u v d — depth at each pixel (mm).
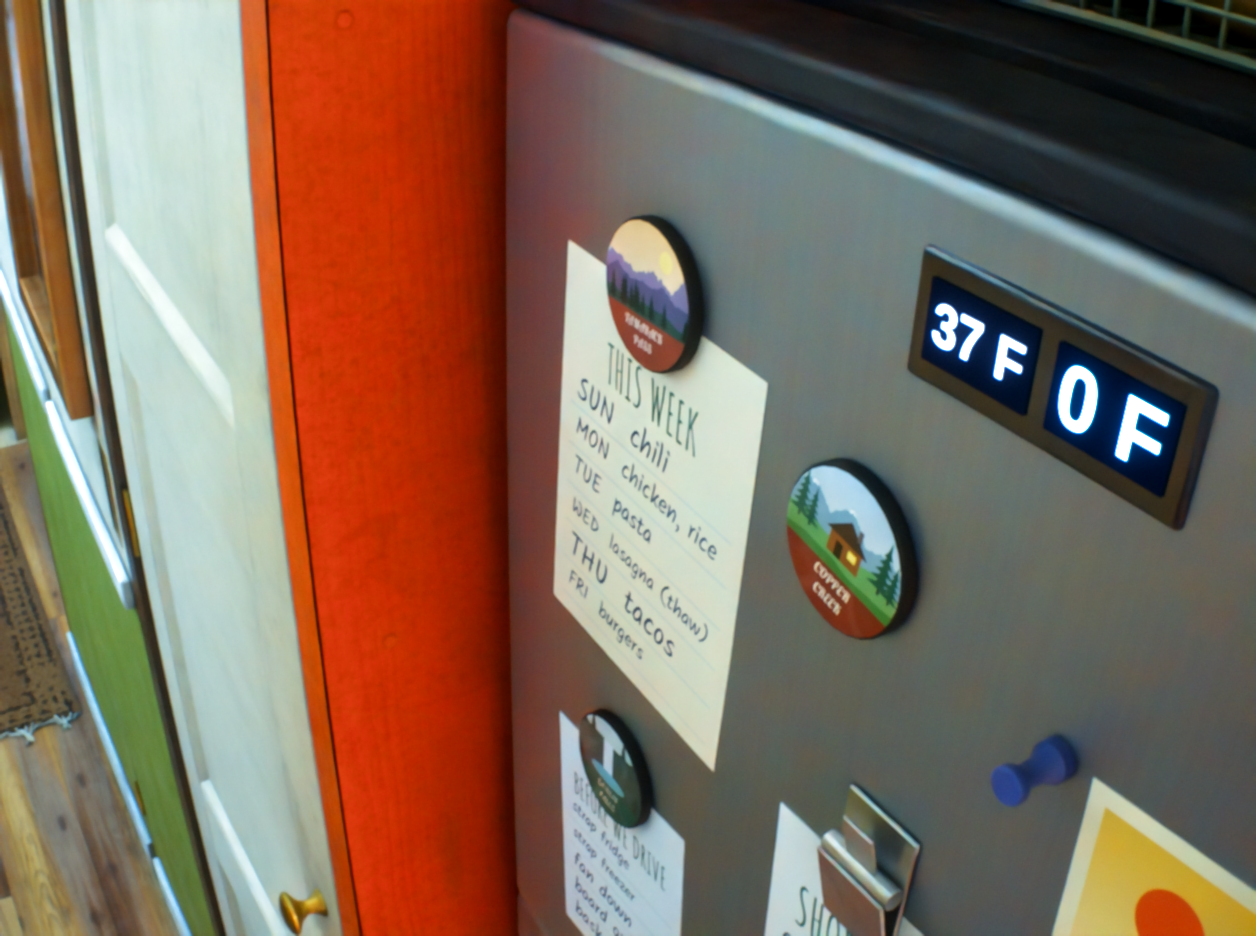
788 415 382
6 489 3043
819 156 340
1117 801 301
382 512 571
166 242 769
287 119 464
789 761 428
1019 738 328
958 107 294
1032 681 319
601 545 505
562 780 601
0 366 3643
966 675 341
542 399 520
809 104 339
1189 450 258
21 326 1727
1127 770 297
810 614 397
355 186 493
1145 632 283
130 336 921
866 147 324
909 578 347
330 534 561
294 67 456
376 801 649
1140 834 296
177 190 711
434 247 525
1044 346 287
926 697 358
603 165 435
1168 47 365
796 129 345
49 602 2654
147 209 803
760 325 382
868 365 345
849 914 405
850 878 392
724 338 400
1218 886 278
